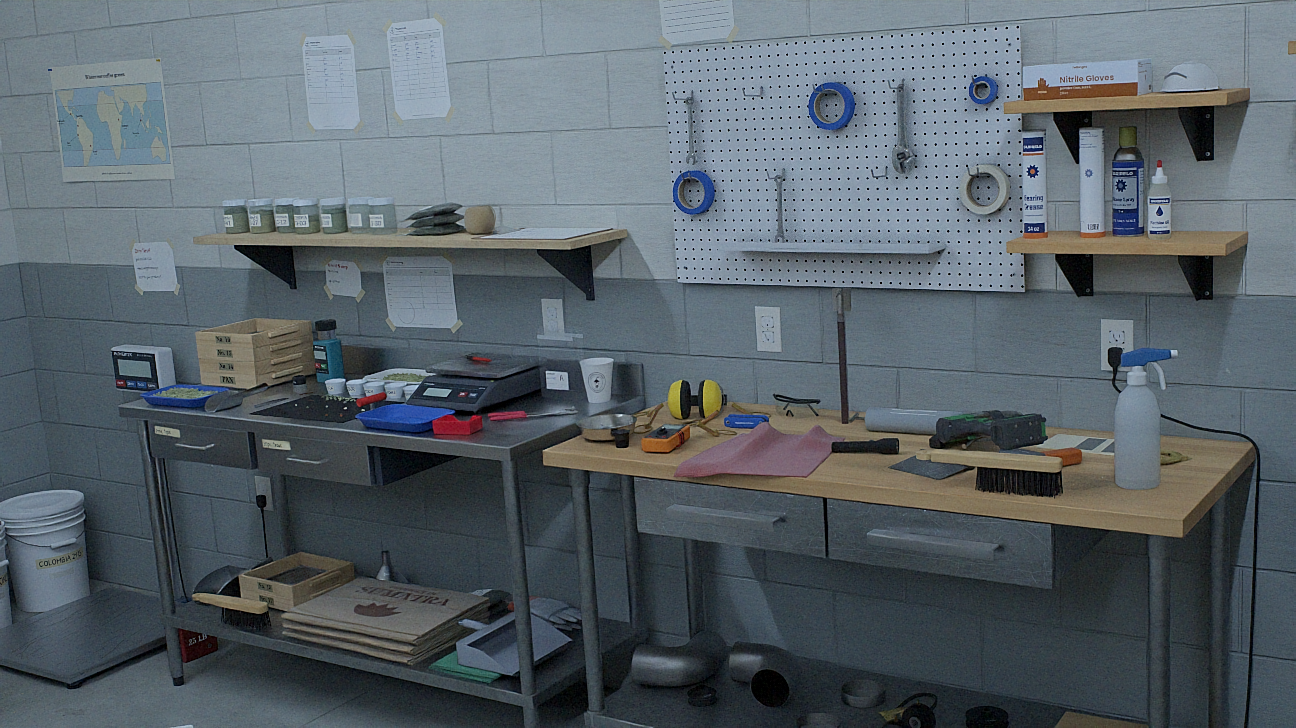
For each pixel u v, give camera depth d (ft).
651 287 13.359
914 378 12.118
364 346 15.393
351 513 16.092
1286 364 10.517
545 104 13.602
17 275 18.477
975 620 12.247
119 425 18.028
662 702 12.406
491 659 12.934
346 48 14.796
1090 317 11.221
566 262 13.394
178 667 15.282
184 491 17.592
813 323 12.528
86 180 17.412
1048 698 12.027
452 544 15.352
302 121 15.333
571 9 13.240
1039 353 11.496
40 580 17.753
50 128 17.625
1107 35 10.744
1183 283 10.796
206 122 16.127
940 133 11.496
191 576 17.840
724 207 12.684
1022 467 9.787
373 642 13.616
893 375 12.216
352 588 14.765
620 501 14.035
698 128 12.671
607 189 13.411
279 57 15.333
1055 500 9.685
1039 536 9.725
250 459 13.873
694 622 13.499
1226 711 11.012
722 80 12.452
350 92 14.879
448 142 14.320
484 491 14.961
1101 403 11.305
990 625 12.182
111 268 17.517
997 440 10.528
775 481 10.711
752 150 12.428
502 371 13.443
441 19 14.063
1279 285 10.438
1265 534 10.829
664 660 12.551
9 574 18.607
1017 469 9.811
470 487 15.056
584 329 13.866
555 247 12.768
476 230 13.637
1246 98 10.202
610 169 13.350
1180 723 11.462
